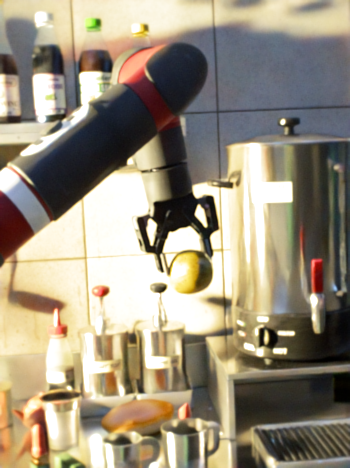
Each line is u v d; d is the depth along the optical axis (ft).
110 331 5.079
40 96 4.810
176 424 4.199
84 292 5.522
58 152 3.081
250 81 5.478
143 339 5.125
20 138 4.658
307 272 4.511
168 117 3.327
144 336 5.114
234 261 4.792
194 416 4.988
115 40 5.356
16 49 5.297
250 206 4.587
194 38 5.409
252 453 4.331
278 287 4.546
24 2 5.269
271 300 4.574
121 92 3.210
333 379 5.425
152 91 3.245
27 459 4.393
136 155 3.837
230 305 5.637
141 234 3.861
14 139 4.655
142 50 3.687
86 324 5.547
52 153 3.078
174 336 5.105
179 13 5.380
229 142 5.511
